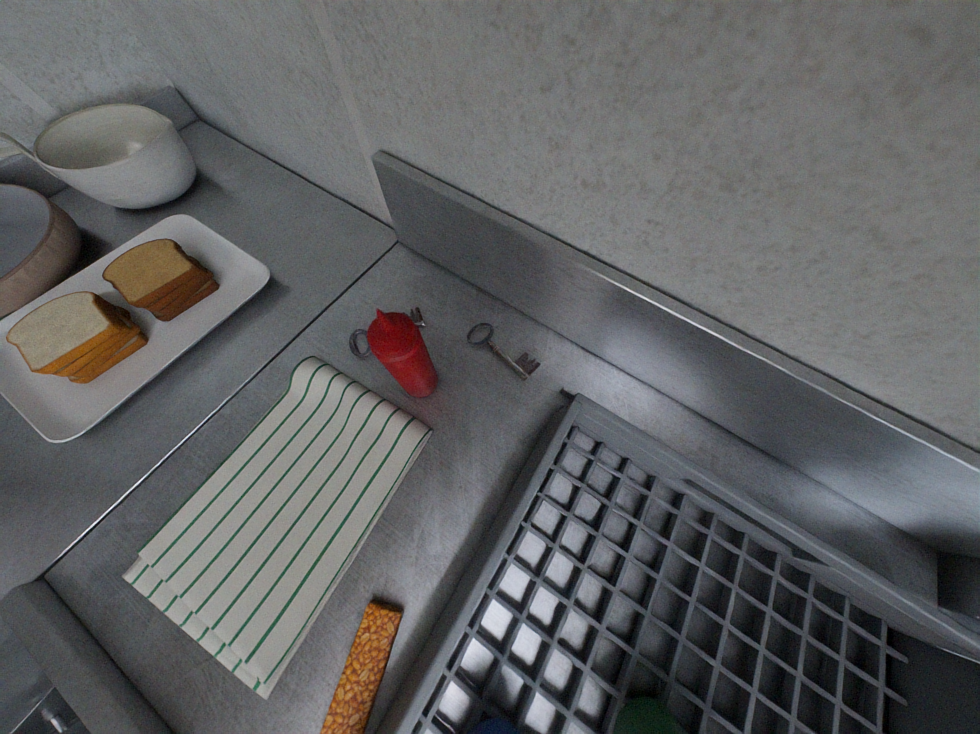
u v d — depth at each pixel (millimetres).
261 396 414
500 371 447
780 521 290
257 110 509
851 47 150
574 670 313
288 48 360
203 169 593
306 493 363
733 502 309
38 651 283
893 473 316
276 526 348
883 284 218
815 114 173
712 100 193
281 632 309
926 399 264
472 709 297
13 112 485
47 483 359
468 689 291
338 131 431
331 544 343
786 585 341
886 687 307
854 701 313
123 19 521
